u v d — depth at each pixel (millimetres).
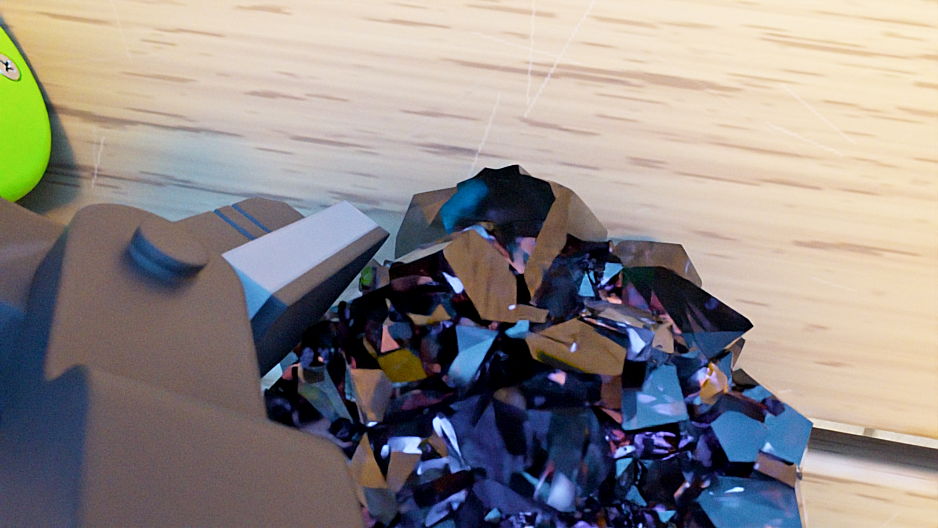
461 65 114
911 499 115
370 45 115
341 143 117
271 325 60
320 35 115
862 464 117
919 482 115
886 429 115
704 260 114
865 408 114
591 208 115
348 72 116
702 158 112
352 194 118
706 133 111
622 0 110
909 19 106
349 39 115
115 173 122
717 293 114
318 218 80
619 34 111
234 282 55
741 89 110
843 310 113
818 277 112
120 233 51
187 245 52
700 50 110
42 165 112
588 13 111
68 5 119
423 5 113
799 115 110
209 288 52
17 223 53
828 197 111
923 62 107
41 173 111
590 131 113
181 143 120
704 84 110
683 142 112
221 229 73
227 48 117
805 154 110
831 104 109
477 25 113
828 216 111
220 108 119
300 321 78
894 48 107
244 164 120
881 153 109
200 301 50
